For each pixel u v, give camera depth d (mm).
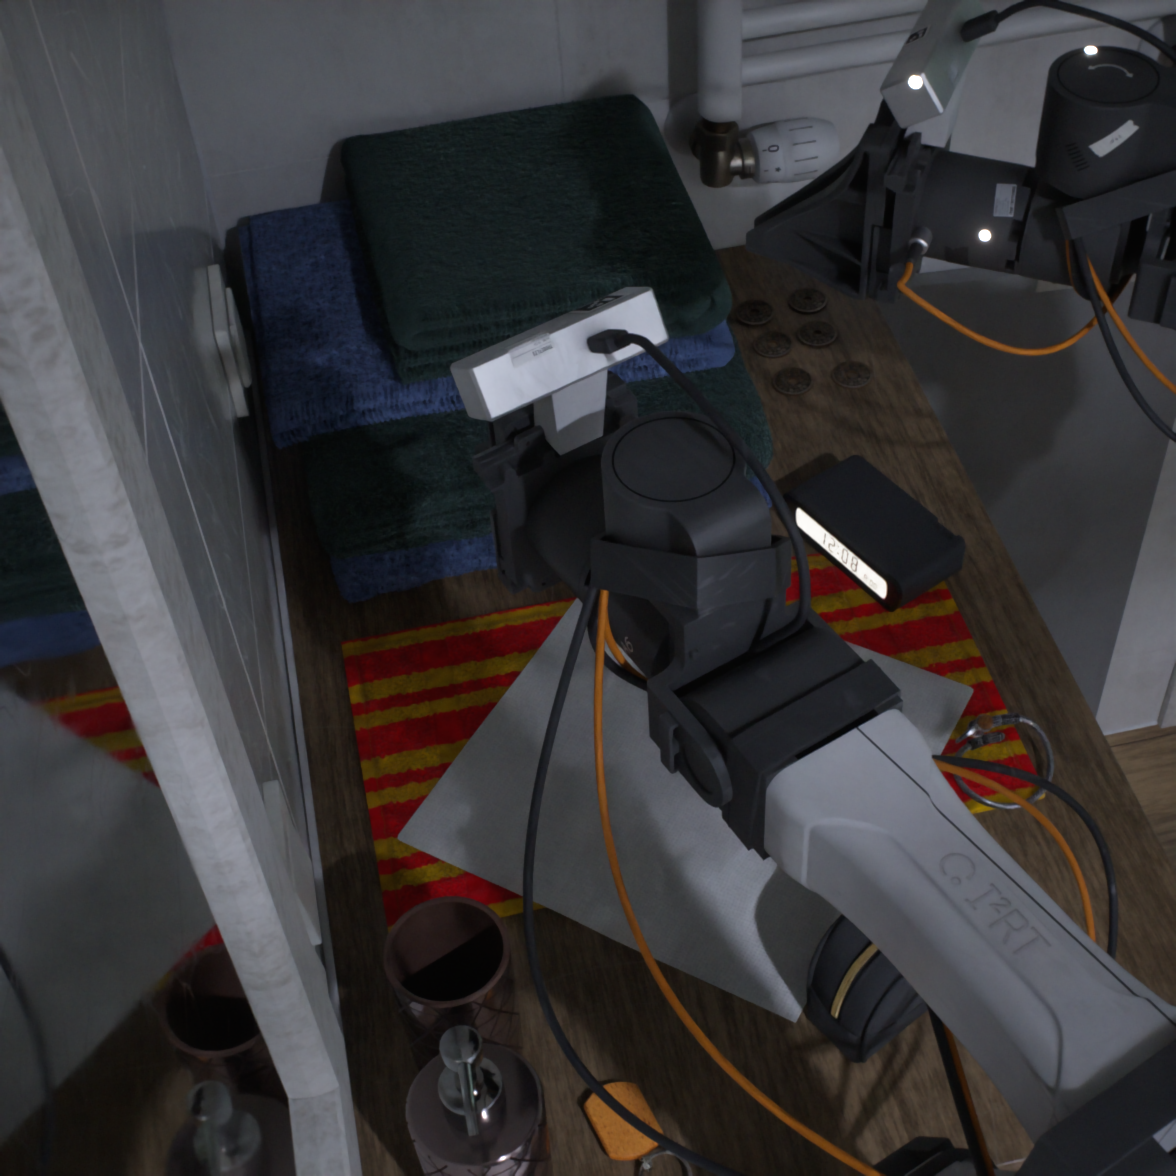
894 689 681
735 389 1285
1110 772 1173
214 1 1312
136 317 807
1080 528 1895
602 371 738
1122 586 1976
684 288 1254
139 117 999
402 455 1252
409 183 1339
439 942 1027
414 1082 923
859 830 643
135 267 842
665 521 671
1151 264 868
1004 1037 597
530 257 1267
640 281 1245
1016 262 913
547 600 1305
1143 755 2284
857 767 660
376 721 1231
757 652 718
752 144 1427
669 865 1137
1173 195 851
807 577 670
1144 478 1846
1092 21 1396
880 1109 1022
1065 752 1186
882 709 677
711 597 666
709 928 1108
